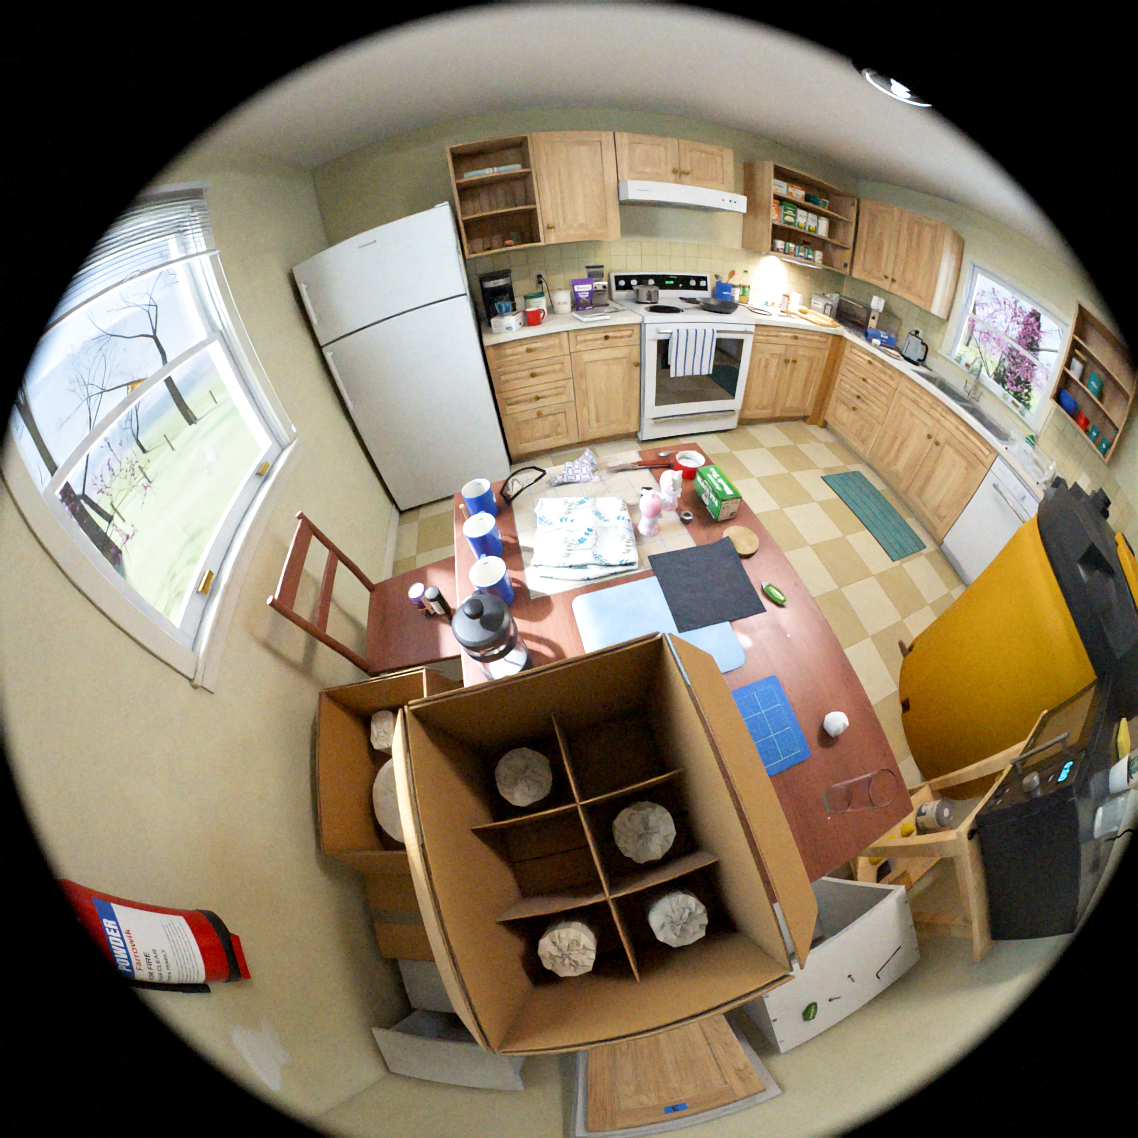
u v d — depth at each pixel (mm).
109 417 222
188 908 198
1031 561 546
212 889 292
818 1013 296
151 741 317
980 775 588
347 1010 370
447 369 1526
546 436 2194
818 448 2323
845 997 301
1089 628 267
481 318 1896
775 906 833
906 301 1406
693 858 411
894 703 1235
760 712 615
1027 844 172
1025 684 525
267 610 839
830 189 1019
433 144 792
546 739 611
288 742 778
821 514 1915
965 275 745
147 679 352
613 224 1341
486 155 955
